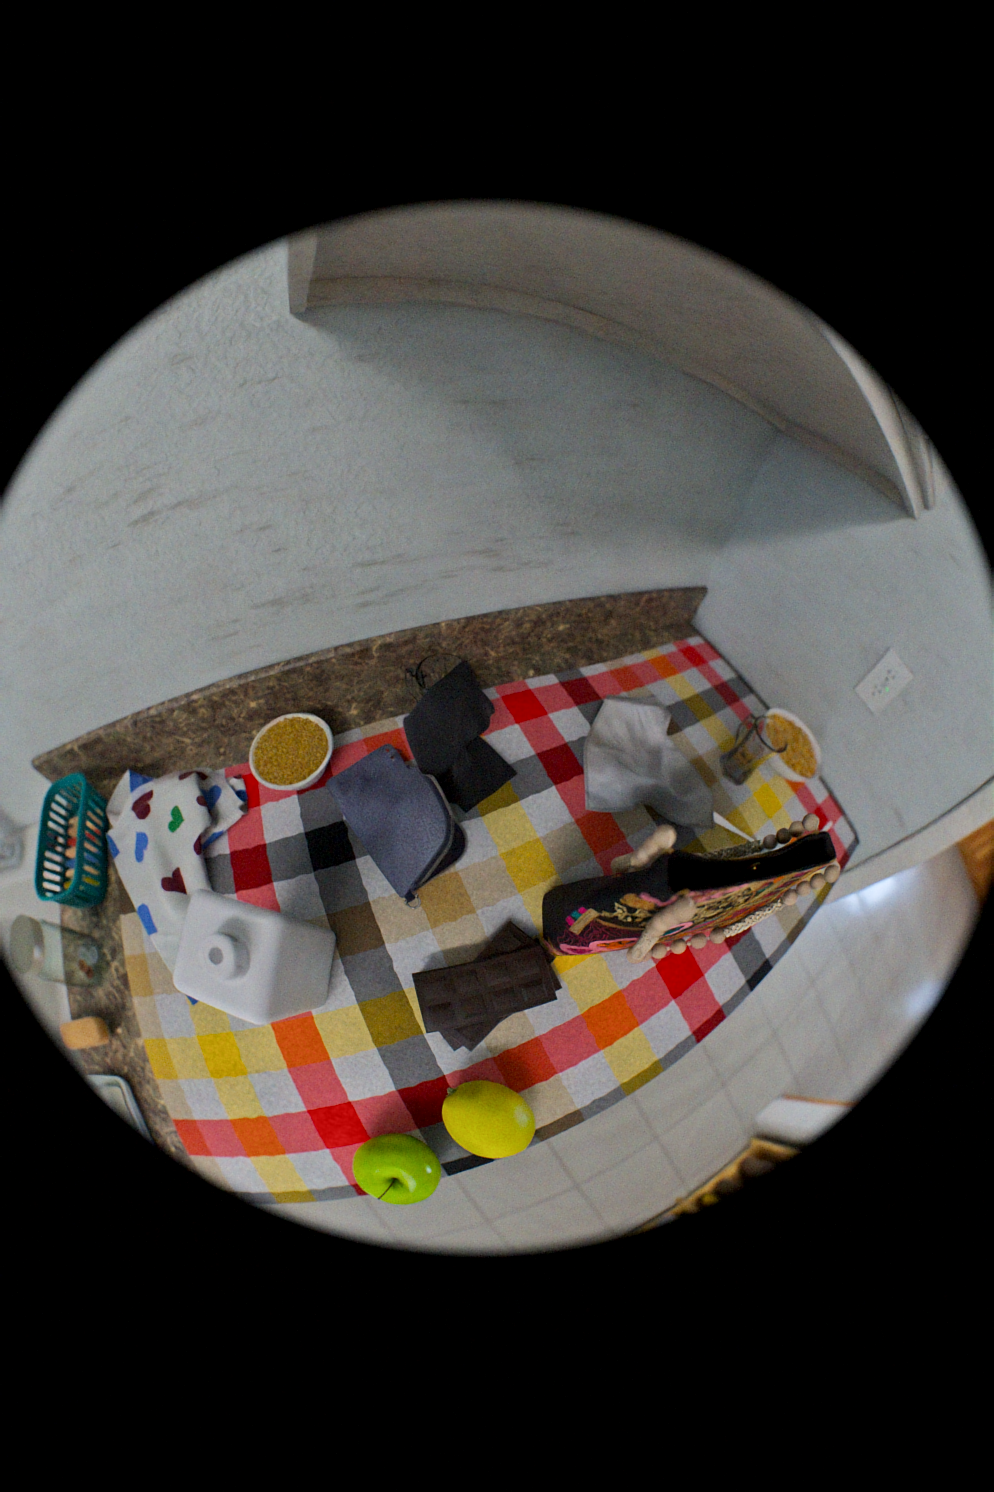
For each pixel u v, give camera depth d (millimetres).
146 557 238
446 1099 213
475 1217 439
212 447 201
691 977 321
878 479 244
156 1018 216
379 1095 229
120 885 297
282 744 417
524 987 294
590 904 244
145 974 244
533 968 305
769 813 463
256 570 319
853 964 968
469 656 549
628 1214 404
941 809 274
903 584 287
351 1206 416
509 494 375
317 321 152
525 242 73
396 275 126
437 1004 279
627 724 522
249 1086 203
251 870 353
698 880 382
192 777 381
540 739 507
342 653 442
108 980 221
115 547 209
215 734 436
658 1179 504
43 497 119
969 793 219
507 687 559
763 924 357
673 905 187
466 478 340
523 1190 528
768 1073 731
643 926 245
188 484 213
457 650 528
